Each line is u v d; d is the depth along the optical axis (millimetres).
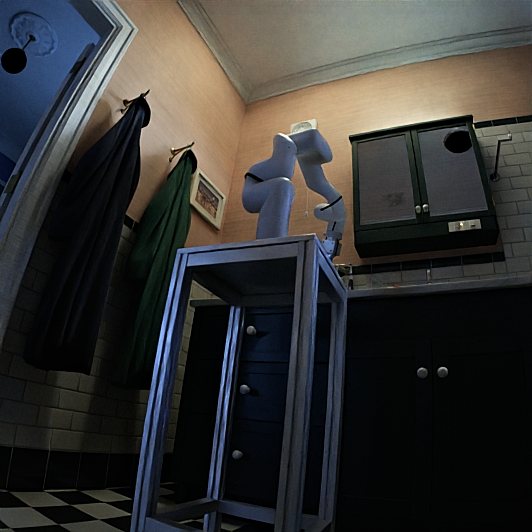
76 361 1143
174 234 1692
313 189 1459
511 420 896
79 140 1389
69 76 1540
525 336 968
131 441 1469
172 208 1691
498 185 1705
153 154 1825
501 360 980
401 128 1919
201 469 1235
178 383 1821
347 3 2080
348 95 2451
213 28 2338
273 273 1010
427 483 917
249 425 1230
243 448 1209
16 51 2146
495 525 827
